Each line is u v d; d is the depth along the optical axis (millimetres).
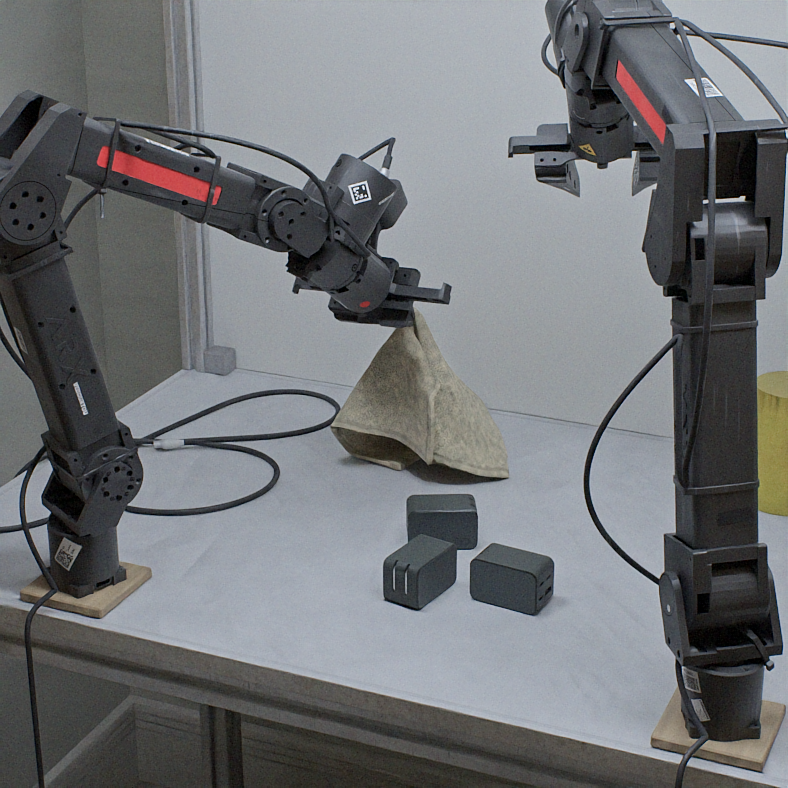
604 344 1844
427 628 1468
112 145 1386
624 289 1813
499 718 1336
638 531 1639
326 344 1990
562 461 1793
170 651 1447
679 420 1238
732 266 1224
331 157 1902
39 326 1405
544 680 1388
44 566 1477
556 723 1329
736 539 1263
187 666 1445
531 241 1838
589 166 1781
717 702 1274
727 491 1253
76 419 1448
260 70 1901
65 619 1485
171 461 1798
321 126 1894
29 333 1405
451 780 2566
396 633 1460
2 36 2219
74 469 1459
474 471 1728
